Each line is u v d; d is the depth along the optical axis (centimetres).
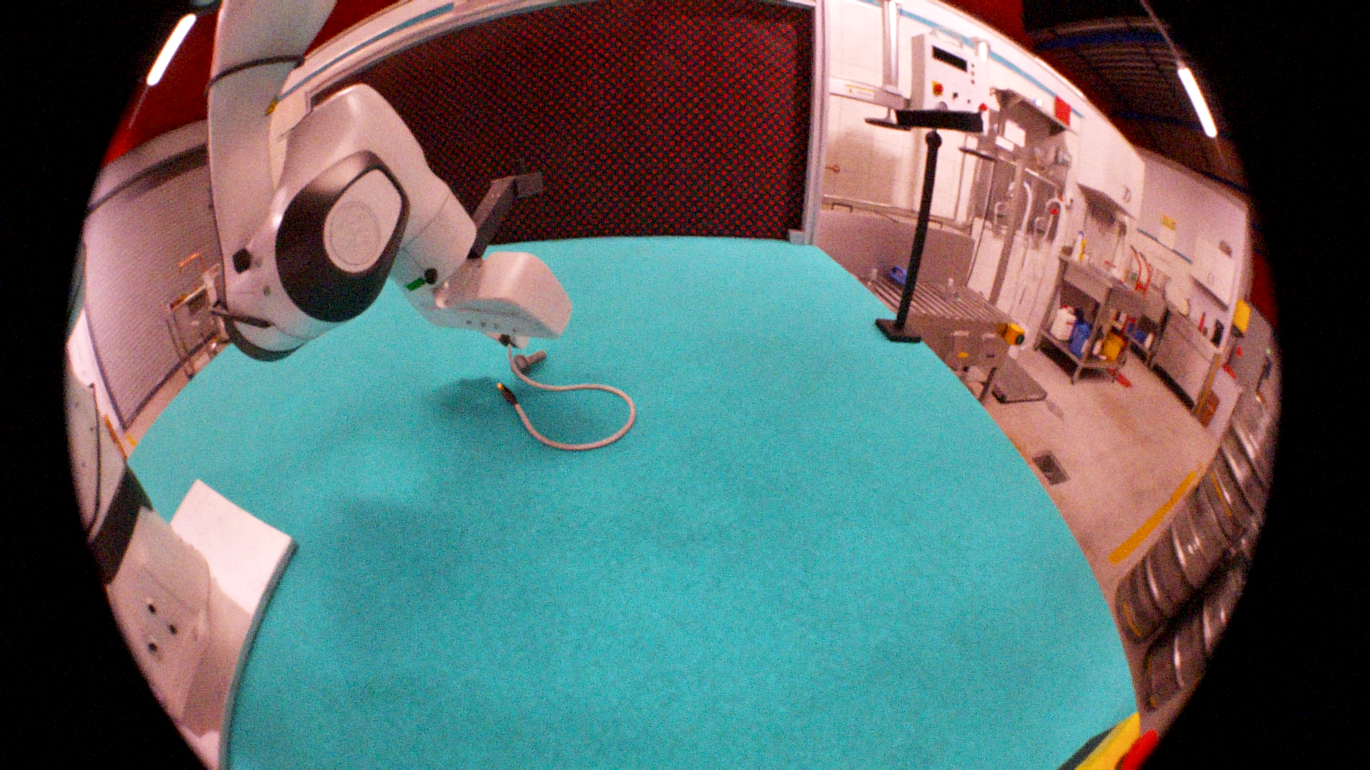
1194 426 105.0
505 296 28.0
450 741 11.9
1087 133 114.4
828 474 30.8
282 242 11.5
